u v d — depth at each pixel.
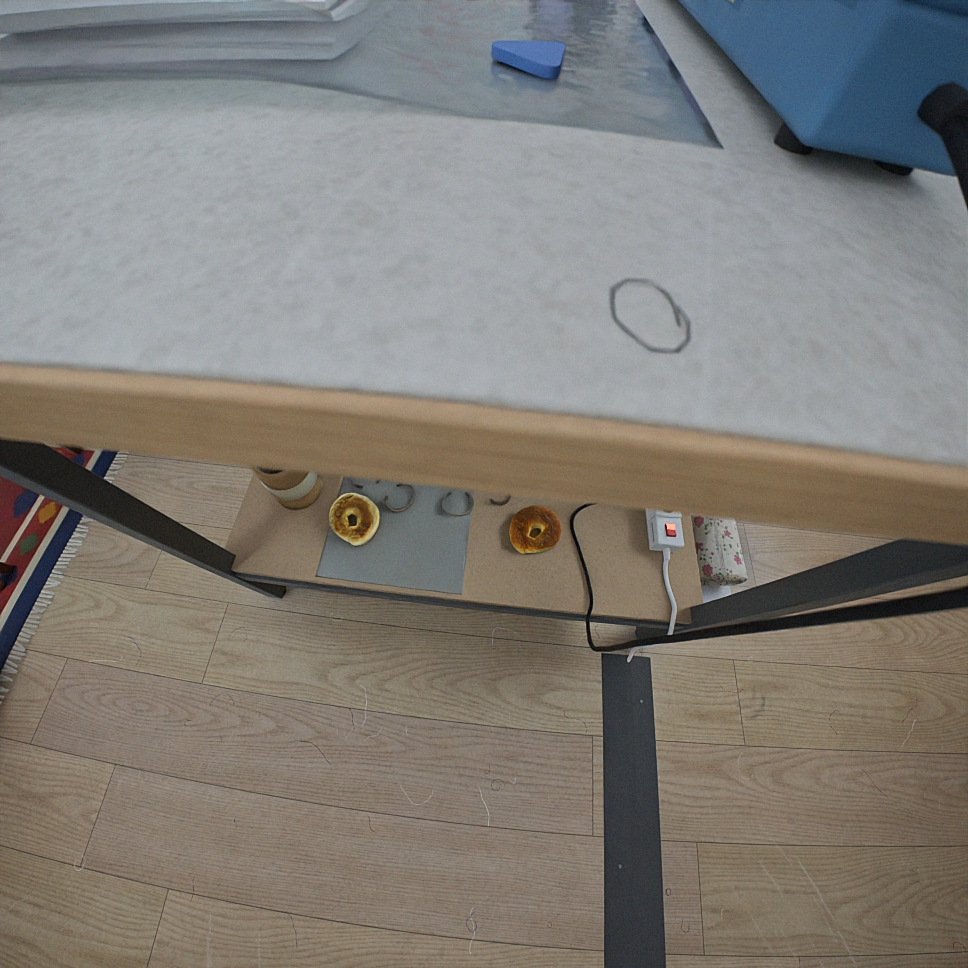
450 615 0.923
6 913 0.619
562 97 0.166
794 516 0.101
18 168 0.127
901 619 0.948
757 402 0.085
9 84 0.172
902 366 0.093
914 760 0.798
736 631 0.220
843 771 0.789
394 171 0.126
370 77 0.171
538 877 0.700
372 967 0.628
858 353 0.094
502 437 0.083
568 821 0.744
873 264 0.115
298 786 0.752
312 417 0.084
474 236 0.109
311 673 0.852
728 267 0.108
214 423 0.090
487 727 0.818
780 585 0.487
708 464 0.083
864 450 0.081
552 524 0.728
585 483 0.097
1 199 0.117
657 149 0.144
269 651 0.868
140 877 0.665
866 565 0.372
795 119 0.138
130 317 0.090
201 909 0.650
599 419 0.082
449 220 0.112
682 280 0.104
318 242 0.106
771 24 0.152
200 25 0.177
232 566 0.697
